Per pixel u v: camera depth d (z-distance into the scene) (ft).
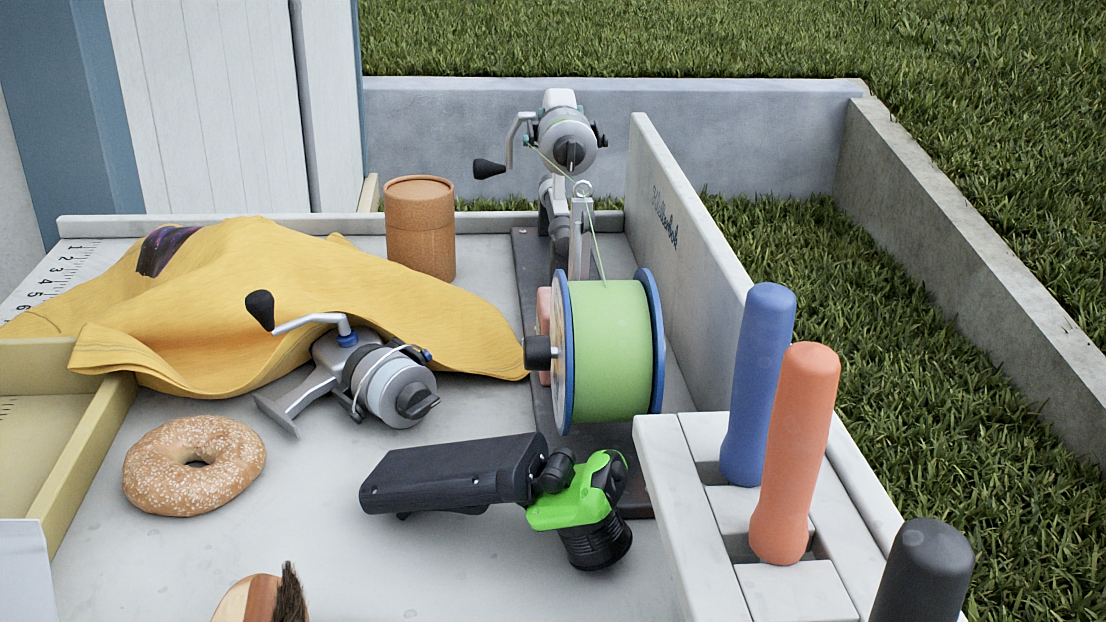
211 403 2.238
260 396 2.188
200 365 2.371
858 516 1.323
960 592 0.813
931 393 8.287
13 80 2.990
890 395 8.481
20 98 3.020
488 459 1.753
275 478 1.996
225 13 5.012
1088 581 6.559
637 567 1.793
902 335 9.334
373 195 11.483
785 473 1.160
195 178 4.382
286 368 2.297
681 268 2.394
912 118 11.931
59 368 2.192
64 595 1.684
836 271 10.594
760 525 1.225
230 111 5.077
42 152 3.113
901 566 0.828
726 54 13.550
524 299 2.684
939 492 7.180
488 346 2.484
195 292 2.258
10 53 2.949
